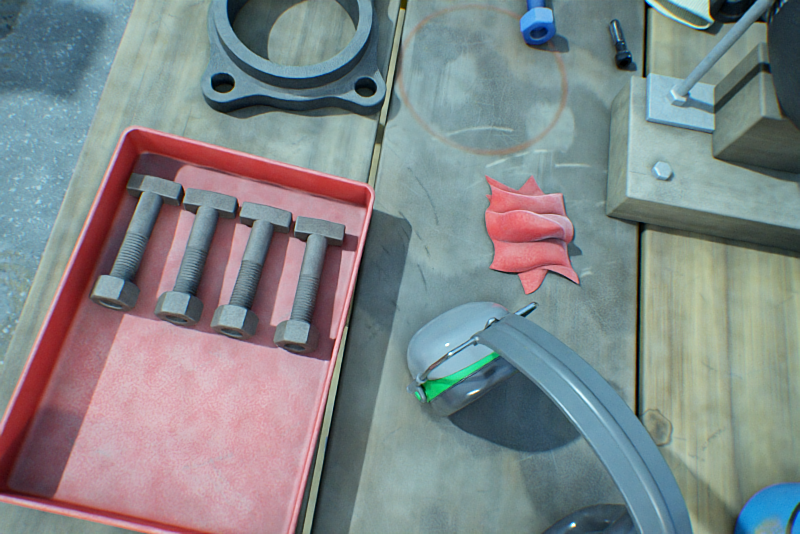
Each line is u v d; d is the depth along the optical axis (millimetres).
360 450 515
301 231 547
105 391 505
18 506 477
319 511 498
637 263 600
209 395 512
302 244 563
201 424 504
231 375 519
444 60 651
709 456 545
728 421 557
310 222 551
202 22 634
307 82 587
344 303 545
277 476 497
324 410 525
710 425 554
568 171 623
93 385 506
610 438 329
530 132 634
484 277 577
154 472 489
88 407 500
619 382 558
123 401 504
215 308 536
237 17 641
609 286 587
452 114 631
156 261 544
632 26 691
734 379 570
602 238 603
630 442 328
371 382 534
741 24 506
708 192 578
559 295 579
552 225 558
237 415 509
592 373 348
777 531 479
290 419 512
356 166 601
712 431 552
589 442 328
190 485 489
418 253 578
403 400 532
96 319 523
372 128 616
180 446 497
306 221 551
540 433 536
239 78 596
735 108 566
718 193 579
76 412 498
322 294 550
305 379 524
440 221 591
